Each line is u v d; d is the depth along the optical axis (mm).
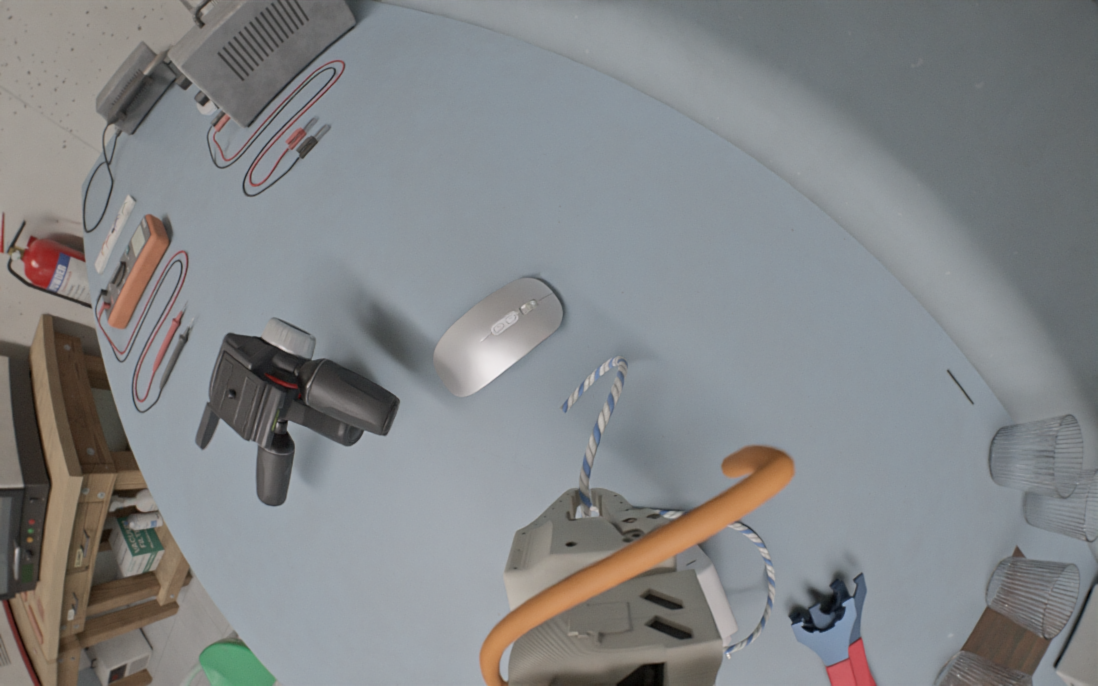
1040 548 213
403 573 287
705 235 330
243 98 377
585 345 318
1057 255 137
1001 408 265
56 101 332
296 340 228
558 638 95
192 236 388
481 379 300
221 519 305
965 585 228
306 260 356
